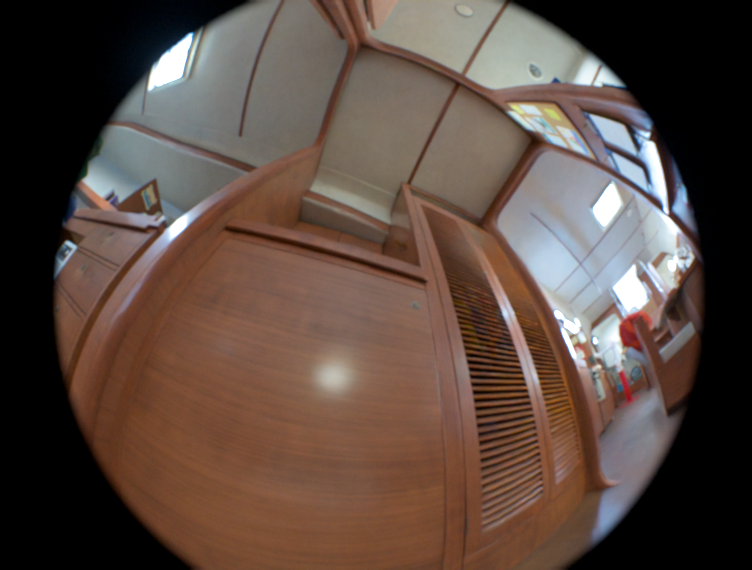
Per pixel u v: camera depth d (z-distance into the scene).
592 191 1.086
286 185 0.812
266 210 0.706
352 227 1.369
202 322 0.287
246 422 0.228
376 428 0.299
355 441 0.274
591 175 0.964
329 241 0.540
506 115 0.838
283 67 0.601
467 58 0.558
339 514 0.183
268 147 1.053
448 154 1.177
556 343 0.733
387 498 0.221
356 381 0.344
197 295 0.311
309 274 0.461
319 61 0.619
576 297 2.287
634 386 1.704
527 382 0.496
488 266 0.902
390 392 0.352
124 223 0.230
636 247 1.302
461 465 0.289
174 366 0.215
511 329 0.636
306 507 0.177
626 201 0.936
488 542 0.163
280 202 0.827
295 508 0.170
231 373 0.263
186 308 0.284
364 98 0.876
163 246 0.228
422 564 0.131
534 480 0.279
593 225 1.371
